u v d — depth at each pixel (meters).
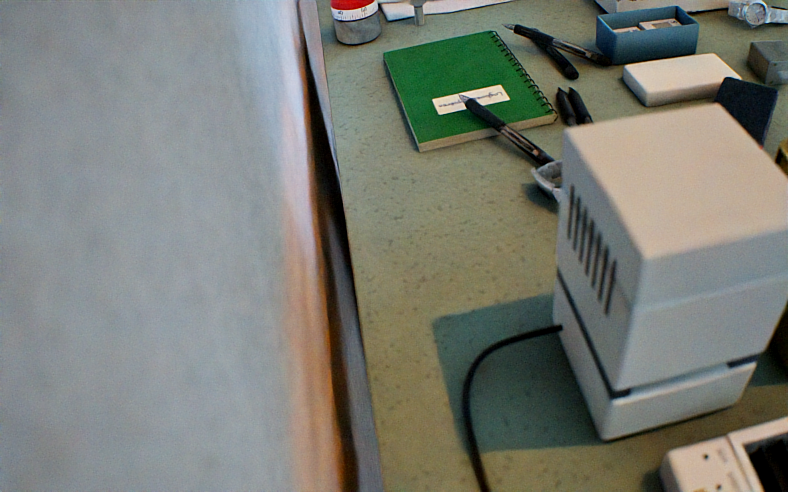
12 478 0.081
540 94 0.668
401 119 0.670
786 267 0.282
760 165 0.293
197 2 0.263
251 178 0.322
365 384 0.888
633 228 0.275
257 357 0.258
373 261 0.523
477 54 0.728
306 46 1.029
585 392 0.389
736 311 0.300
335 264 0.772
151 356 0.146
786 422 0.332
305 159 0.641
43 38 0.115
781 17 0.706
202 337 0.190
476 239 0.523
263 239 0.324
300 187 0.546
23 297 0.095
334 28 0.867
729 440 0.333
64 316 0.108
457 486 0.373
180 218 0.190
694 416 0.377
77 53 0.131
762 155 0.298
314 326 0.460
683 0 0.750
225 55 0.309
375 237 0.543
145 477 0.127
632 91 0.650
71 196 0.119
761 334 0.319
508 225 0.529
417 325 0.468
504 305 0.469
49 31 0.118
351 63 0.781
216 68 0.282
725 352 0.325
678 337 0.307
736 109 0.552
